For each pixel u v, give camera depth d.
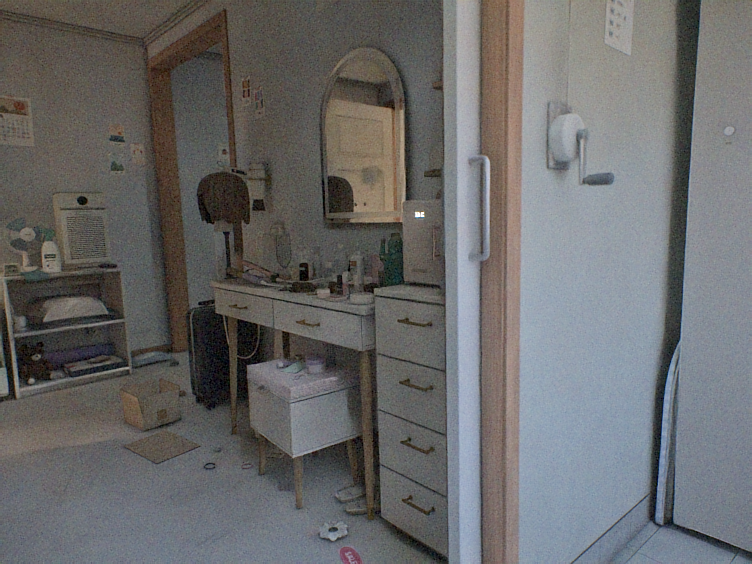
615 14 1.315
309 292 1.989
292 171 2.633
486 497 1.190
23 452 2.415
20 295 3.455
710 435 1.574
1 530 1.813
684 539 1.655
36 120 3.436
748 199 1.440
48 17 3.376
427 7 1.883
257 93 2.792
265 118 2.763
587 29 1.235
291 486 2.030
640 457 1.664
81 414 2.861
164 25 3.502
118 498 1.987
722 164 1.475
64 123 3.538
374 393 2.346
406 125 2.021
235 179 2.411
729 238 1.481
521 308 1.152
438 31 1.859
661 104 1.546
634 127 1.443
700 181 1.518
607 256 1.403
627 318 1.518
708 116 1.487
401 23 1.983
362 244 2.294
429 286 1.627
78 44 3.557
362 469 2.147
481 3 1.064
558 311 1.258
